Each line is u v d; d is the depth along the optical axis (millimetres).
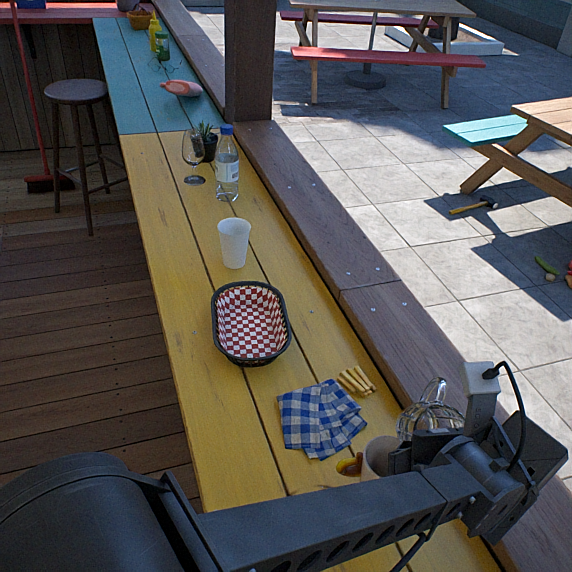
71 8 3209
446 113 4971
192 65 2433
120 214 3220
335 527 306
